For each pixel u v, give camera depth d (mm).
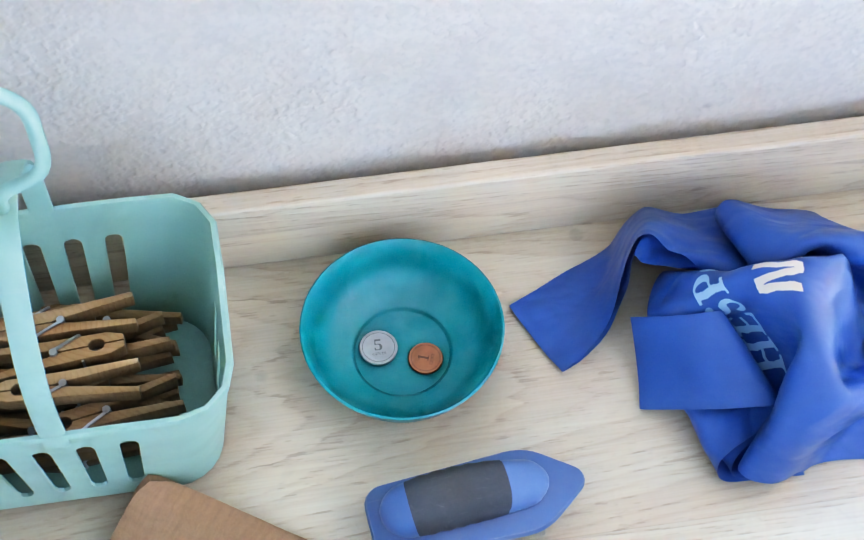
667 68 922
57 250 896
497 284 981
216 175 945
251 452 928
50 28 814
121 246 943
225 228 944
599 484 922
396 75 889
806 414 877
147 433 828
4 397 867
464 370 943
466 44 875
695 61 920
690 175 971
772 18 897
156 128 898
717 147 957
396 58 877
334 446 930
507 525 884
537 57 895
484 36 872
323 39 853
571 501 894
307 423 937
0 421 884
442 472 872
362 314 962
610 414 942
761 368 931
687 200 995
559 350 956
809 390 873
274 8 826
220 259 858
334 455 928
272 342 960
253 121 906
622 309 974
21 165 783
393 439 933
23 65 835
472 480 868
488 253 990
